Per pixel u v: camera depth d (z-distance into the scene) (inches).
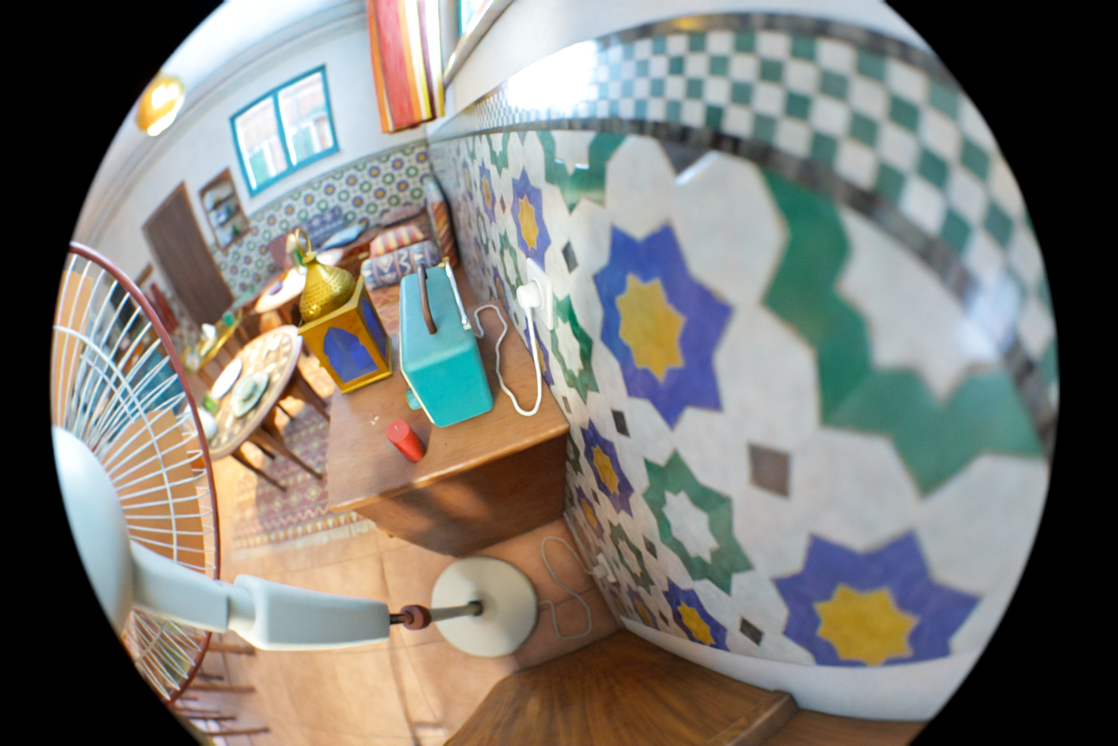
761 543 5.53
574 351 14.33
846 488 3.14
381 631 9.80
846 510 3.12
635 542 14.81
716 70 2.38
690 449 7.82
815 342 3.41
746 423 5.49
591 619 30.84
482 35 8.31
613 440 13.34
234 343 77.64
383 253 62.19
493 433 19.25
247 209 55.98
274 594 4.80
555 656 27.34
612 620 30.55
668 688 9.30
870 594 2.18
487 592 31.93
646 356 8.59
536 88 7.35
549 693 14.88
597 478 17.88
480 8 5.34
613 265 8.45
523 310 21.49
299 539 34.47
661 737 5.12
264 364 33.79
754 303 4.40
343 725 13.29
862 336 2.53
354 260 82.52
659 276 6.71
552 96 6.86
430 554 36.60
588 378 13.78
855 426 2.92
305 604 5.99
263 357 34.49
